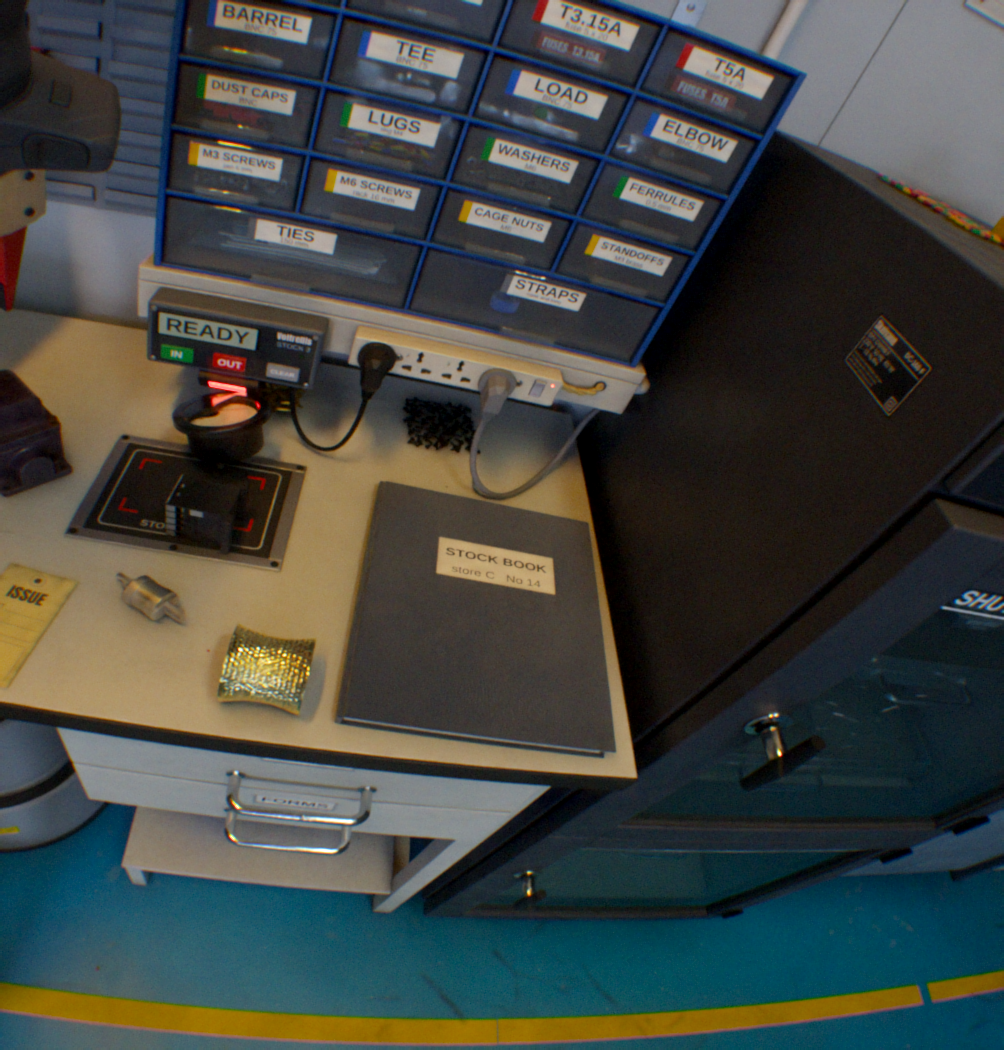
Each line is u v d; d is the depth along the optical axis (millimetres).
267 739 495
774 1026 1209
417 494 705
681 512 633
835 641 429
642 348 680
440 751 528
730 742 550
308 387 667
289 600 589
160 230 570
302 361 643
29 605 511
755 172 607
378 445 769
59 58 567
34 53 286
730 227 639
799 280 516
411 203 563
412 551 648
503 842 872
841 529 426
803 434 482
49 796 1014
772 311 547
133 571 563
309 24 444
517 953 1214
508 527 708
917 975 1354
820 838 817
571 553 706
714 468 593
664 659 604
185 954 1058
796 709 506
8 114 266
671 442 680
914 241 398
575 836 749
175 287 610
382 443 773
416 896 1247
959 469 348
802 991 1276
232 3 428
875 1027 1244
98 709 471
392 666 553
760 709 503
